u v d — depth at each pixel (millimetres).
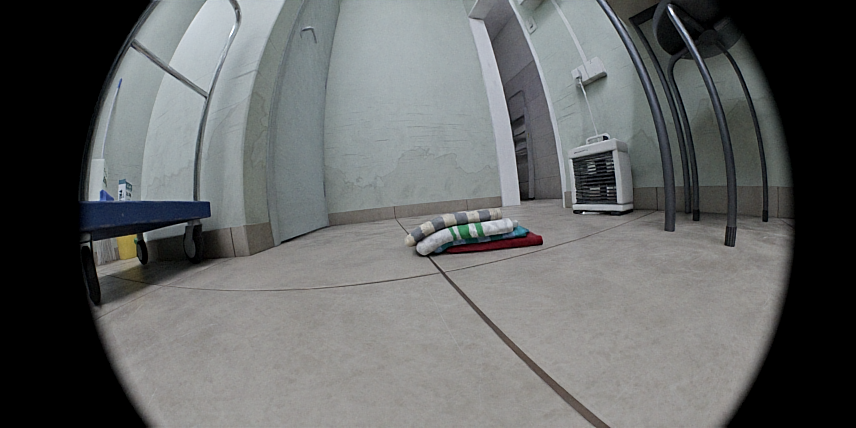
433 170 1405
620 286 124
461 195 1466
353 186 1276
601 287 134
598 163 519
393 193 1345
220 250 357
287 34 457
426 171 1393
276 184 572
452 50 1388
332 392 66
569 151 631
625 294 110
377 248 418
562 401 50
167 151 251
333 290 200
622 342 67
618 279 136
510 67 2541
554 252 257
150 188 221
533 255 261
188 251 260
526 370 76
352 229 883
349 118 1236
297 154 763
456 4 1365
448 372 84
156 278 126
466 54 1421
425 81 1351
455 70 1405
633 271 139
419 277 232
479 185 1498
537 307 133
